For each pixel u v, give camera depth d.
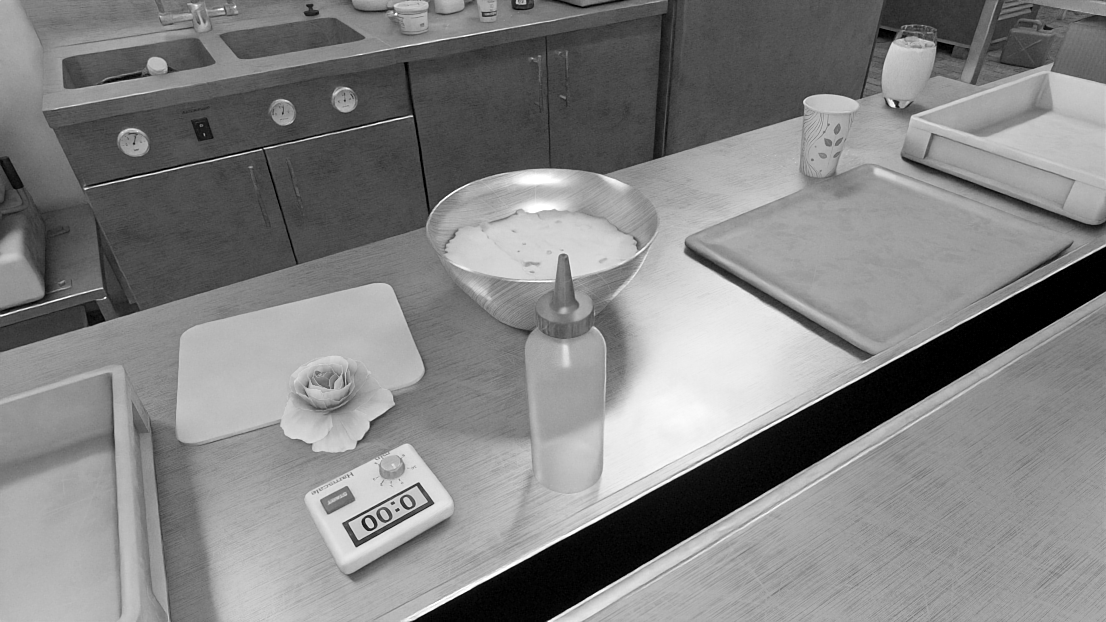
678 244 0.916
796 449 0.499
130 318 0.815
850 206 0.967
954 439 0.494
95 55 1.820
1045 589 0.398
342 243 1.979
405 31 1.861
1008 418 0.509
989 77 4.202
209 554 0.546
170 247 1.735
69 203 2.080
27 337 1.914
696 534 0.443
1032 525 0.433
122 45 1.864
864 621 0.386
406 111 1.880
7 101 1.881
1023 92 1.218
